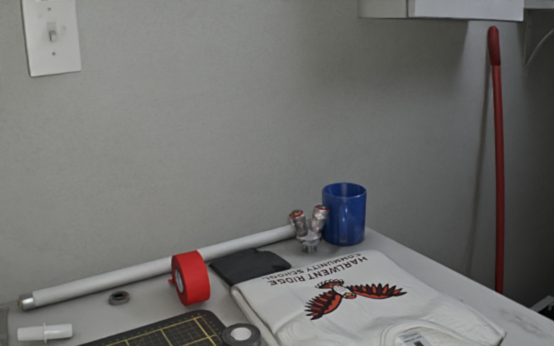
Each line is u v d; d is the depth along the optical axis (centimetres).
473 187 126.2
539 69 130.0
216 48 78.2
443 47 106.0
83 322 65.5
